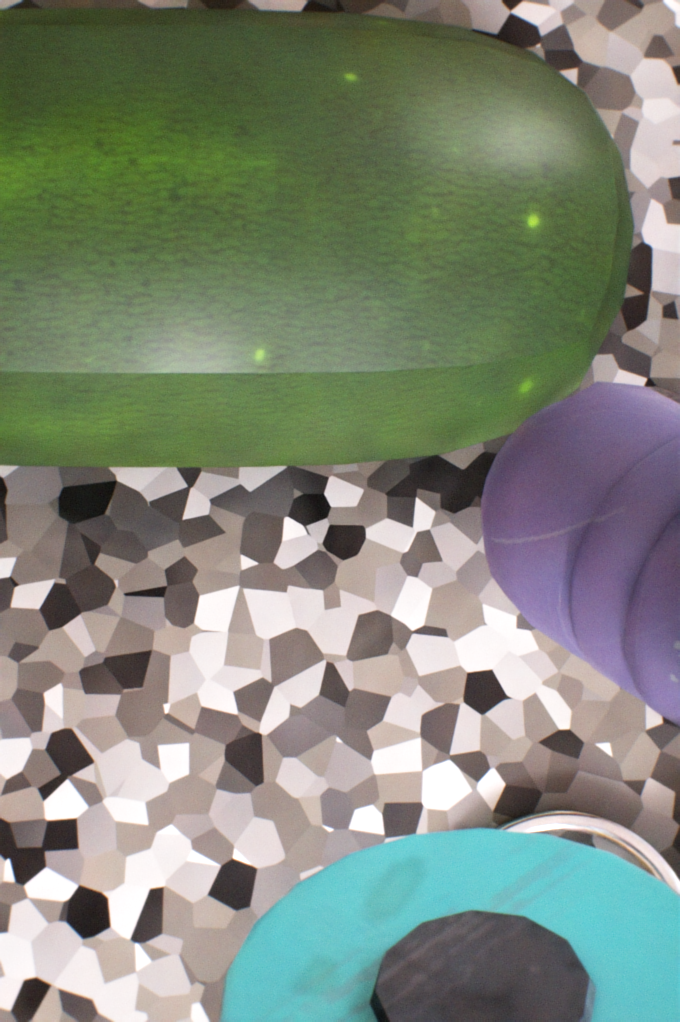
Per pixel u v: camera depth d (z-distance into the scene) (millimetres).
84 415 175
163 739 207
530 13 227
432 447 191
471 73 180
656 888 56
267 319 171
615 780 212
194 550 211
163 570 211
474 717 211
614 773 212
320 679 210
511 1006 52
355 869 58
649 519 96
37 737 206
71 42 173
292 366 174
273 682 210
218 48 175
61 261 167
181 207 168
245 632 210
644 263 223
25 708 206
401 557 214
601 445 100
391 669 211
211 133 170
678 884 206
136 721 207
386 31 181
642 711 213
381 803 209
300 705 210
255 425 179
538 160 179
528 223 178
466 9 227
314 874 58
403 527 214
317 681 210
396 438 186
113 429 177
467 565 214
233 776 207
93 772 206
